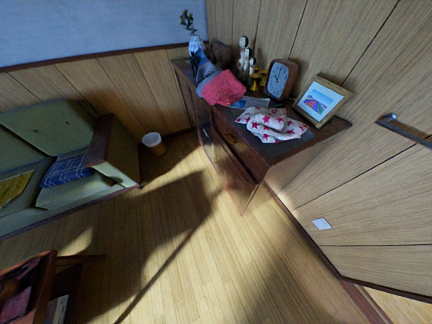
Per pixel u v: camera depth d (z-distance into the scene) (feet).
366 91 1.342
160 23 3.327
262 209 3.883
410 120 1.139
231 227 3.572
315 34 1.553
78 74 3.282
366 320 2.359
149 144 4.638
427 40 0.909
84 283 2.810
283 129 1.358
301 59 1.820
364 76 1.311
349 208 1.998
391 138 1.299
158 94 4.583
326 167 2.107
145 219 3.745
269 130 1.248
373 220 1.737
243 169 1.819
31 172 3.171
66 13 2.549
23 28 2.417
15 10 2.237
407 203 1.356
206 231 3.516
